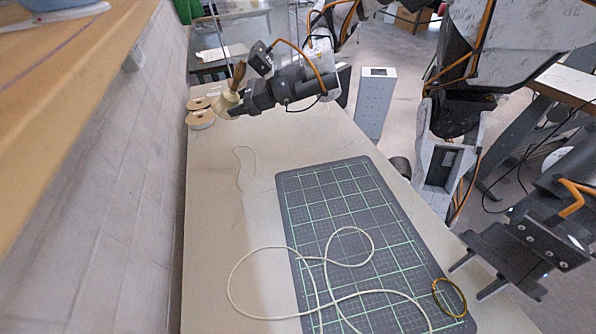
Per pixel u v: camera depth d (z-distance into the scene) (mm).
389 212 519
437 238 473
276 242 488
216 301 415
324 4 586
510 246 336
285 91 497
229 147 722
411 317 378
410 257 446
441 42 553
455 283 412
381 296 402
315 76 478
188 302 416
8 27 155
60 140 84
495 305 385
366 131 1849
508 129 1217
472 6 396
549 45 398
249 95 517
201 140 756
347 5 549
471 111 592
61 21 178
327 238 484
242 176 630
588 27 364
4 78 99
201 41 1585
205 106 882
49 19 177
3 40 146
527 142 1250
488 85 500
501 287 341
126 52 161
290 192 577
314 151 685
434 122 670
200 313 403
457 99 579
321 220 515
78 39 137
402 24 3847
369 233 486
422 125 676
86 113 102
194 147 733
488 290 352
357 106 1690
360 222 506
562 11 356
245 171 643
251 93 520
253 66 456
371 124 1787
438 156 699
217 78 2315
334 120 792
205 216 545
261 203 562
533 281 313
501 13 379
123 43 160
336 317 384
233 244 491
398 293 401
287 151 692
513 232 283
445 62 517
